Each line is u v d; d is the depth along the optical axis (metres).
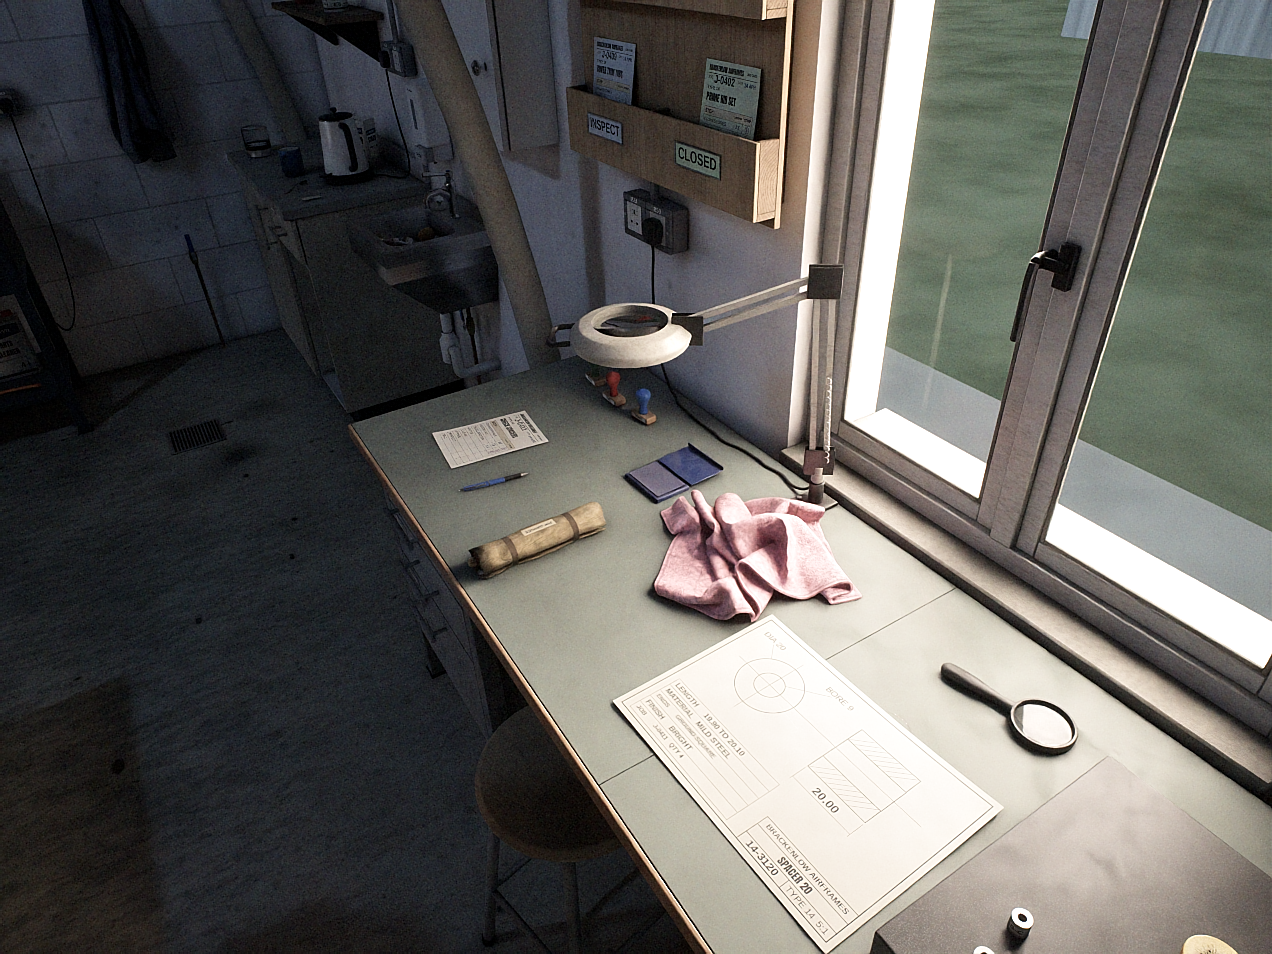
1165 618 1.163
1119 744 1.107
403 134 3.105
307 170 3.217
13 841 1.922
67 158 3.446
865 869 0.978
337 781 2.021
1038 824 0.925
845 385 1.569
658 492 1.592
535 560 1.459
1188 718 1.112
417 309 3.216
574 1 1.823
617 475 1.663
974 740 1.120
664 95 1.551
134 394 3.696
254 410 3.537
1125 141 0.995
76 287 3.674
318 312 3.381
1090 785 0.962
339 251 2.961
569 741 1.144
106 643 2.435
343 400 3.242
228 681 2.297
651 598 1.369
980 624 1.294
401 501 1.618
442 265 2.611
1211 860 0.884
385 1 2.812
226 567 2.697
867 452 1.576
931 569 1.402
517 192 2.406
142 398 3.663
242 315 4.093
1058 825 0.923
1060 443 1.214
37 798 2.014
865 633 1.288
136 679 2.316
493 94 1.971
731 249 1.635
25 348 3.425
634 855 1.019
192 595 2.592
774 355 1.628
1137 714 1.145
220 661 2.359
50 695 2.280
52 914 1.778
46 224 3.512
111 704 2.246
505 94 1.966
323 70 3.768
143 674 2.330
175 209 3.734
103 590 2.627
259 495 3.022
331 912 1.758
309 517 2.901
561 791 1.336
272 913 1.761
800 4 1.286
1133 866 0.882
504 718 1.782
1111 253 1.060
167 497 3.033
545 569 1.438
